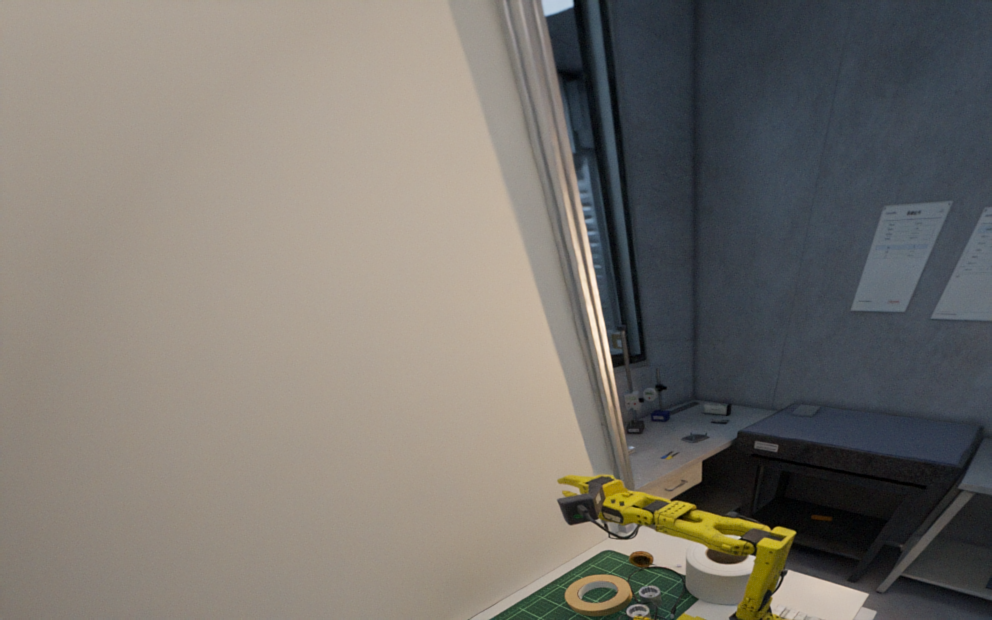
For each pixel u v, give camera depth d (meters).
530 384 0.496
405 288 0.349
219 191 0.251
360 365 0.355
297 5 0.237
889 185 1.114
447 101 0.306
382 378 0.373
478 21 0.296
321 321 0.320
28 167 0.204
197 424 0.298
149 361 0.266
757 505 2.386
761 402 1.863
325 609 0.453
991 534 1.843
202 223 0.253
